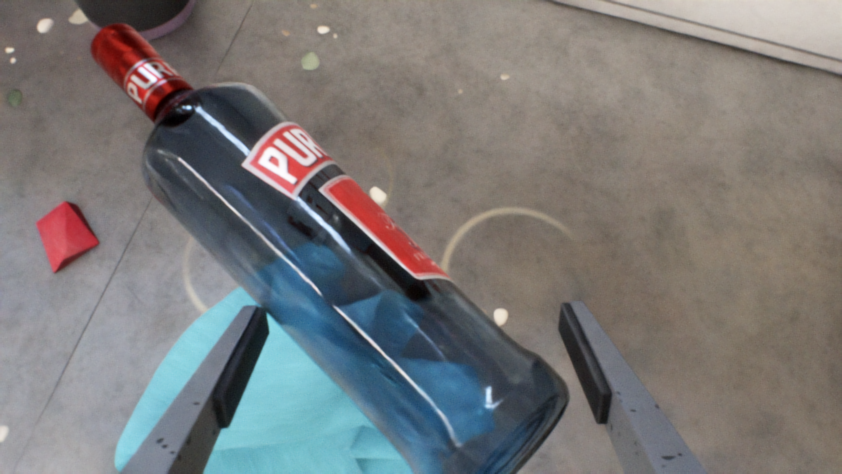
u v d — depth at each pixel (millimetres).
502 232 323
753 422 291
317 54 362
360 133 342
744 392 296
